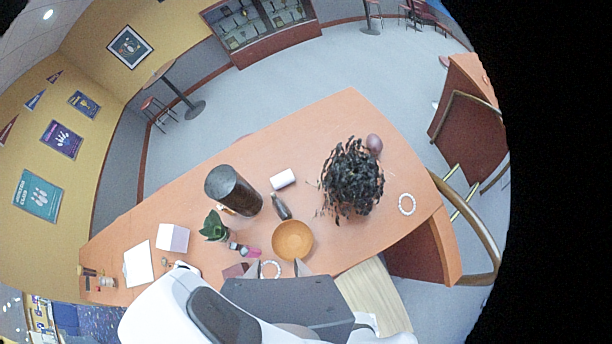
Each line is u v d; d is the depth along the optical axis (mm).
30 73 835
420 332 326
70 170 1676
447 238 210
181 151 2783
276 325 76
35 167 1123
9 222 609
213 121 2678
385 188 395
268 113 2173
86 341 1426
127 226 959
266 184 608
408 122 1159
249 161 682
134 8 1533
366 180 322
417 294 512
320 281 124
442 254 213
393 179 387
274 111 2137
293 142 617
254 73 2740
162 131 3286
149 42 2291
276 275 472
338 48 2038
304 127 617
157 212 846
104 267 970
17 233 688
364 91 1566
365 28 1863
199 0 1803
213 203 689
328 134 556
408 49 1237
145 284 708
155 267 715
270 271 485
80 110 2021
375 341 184
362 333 266
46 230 1097
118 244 952
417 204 317
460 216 439
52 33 703
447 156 748
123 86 2885
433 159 906
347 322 69
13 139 759
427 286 481
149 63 2683
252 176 649
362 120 501
